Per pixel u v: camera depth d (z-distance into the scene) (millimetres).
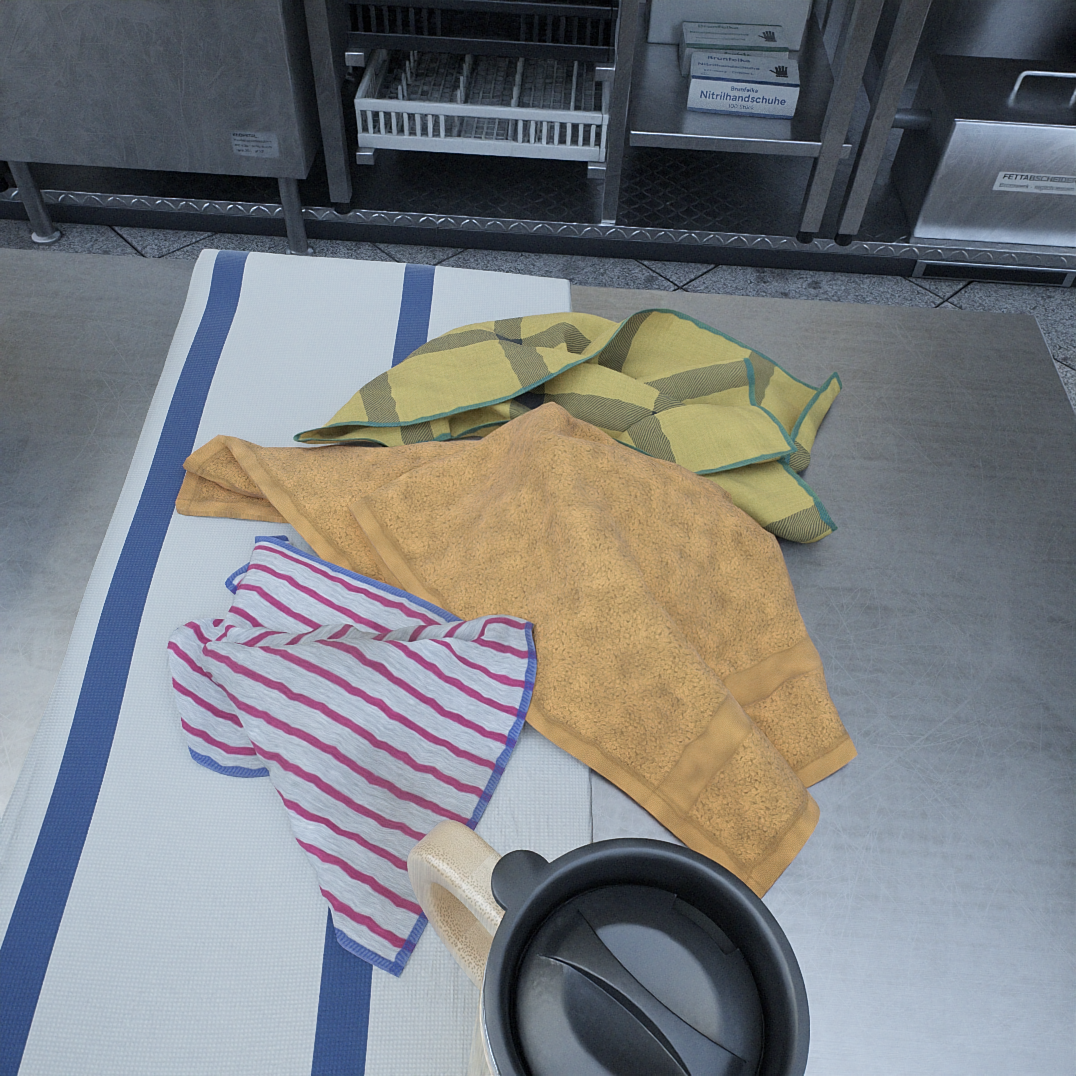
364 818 427
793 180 2284
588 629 435
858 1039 382
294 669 440
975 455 587
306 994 384
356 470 528
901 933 408
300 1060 369
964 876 424
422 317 649
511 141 2026
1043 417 610
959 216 2104
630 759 442
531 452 476
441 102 2156
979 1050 381
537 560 464
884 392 620
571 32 1942
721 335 622
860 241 2136
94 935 395
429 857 314
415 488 509
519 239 2185
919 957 402
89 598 498
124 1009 378
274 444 572
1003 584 526
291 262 672
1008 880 424
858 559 534
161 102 1899
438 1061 370
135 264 681
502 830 428
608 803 440
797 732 455
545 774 446
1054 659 496
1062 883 423
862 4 1754
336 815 424
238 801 433
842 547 539
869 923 410
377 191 2204
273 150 1959
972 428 602
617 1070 268
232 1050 371
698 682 424
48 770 439
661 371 599
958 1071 376
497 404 568
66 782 435
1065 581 528
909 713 474
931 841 434
